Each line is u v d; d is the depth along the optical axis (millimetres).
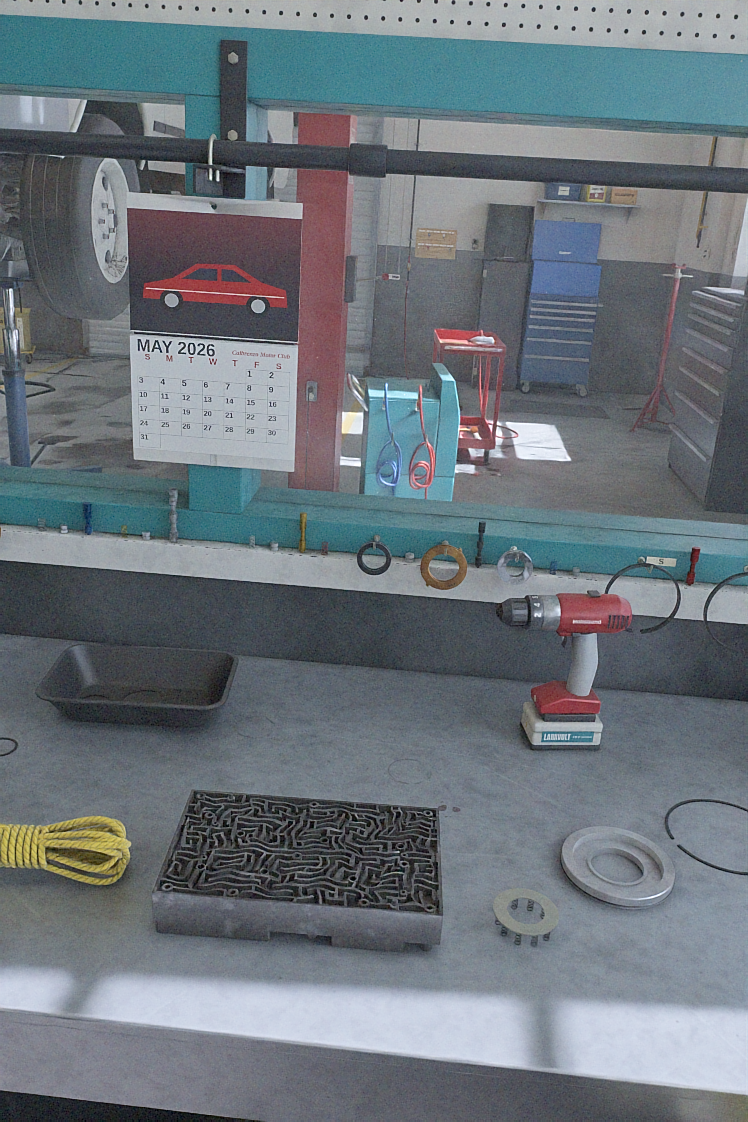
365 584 1635
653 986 1039
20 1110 1671
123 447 6609
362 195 9394
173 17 1391
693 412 6395
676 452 6749
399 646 1697
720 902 1175
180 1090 980
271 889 1081
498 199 9378
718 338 5964
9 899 1106
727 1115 931
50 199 3347
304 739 1474
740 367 5671
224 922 1058
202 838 1154
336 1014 977
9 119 2816
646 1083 925
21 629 1747
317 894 1068
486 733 1524
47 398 7991
